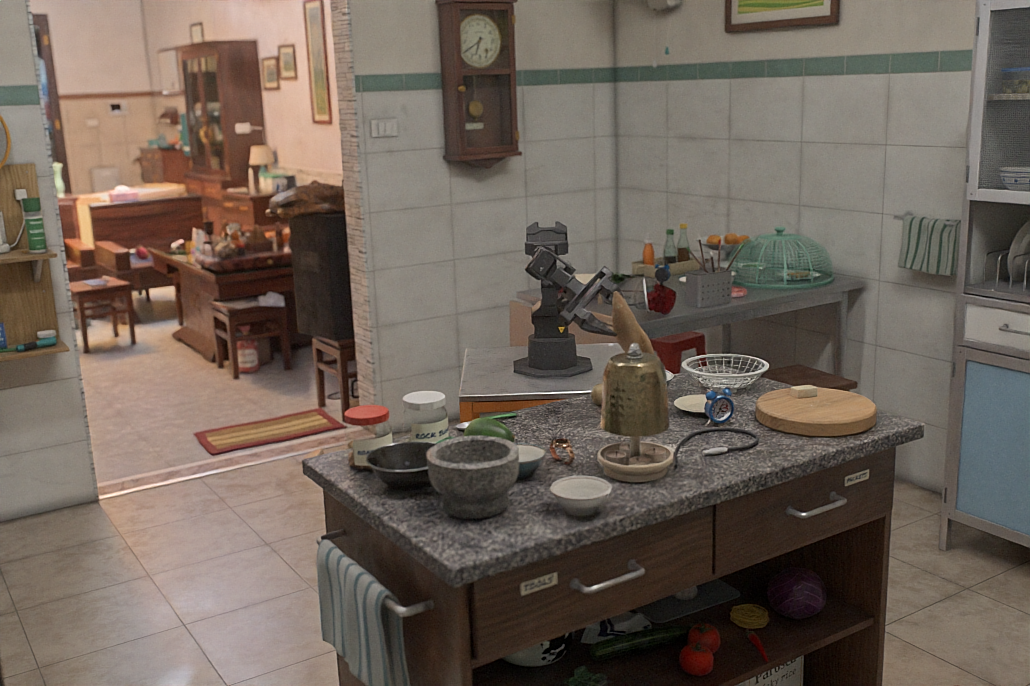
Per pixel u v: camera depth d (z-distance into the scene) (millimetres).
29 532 3813
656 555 1824
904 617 3001
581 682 2011
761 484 1898
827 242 4118
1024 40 3134
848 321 4093
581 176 5053
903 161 3768
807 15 4009
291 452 4543
